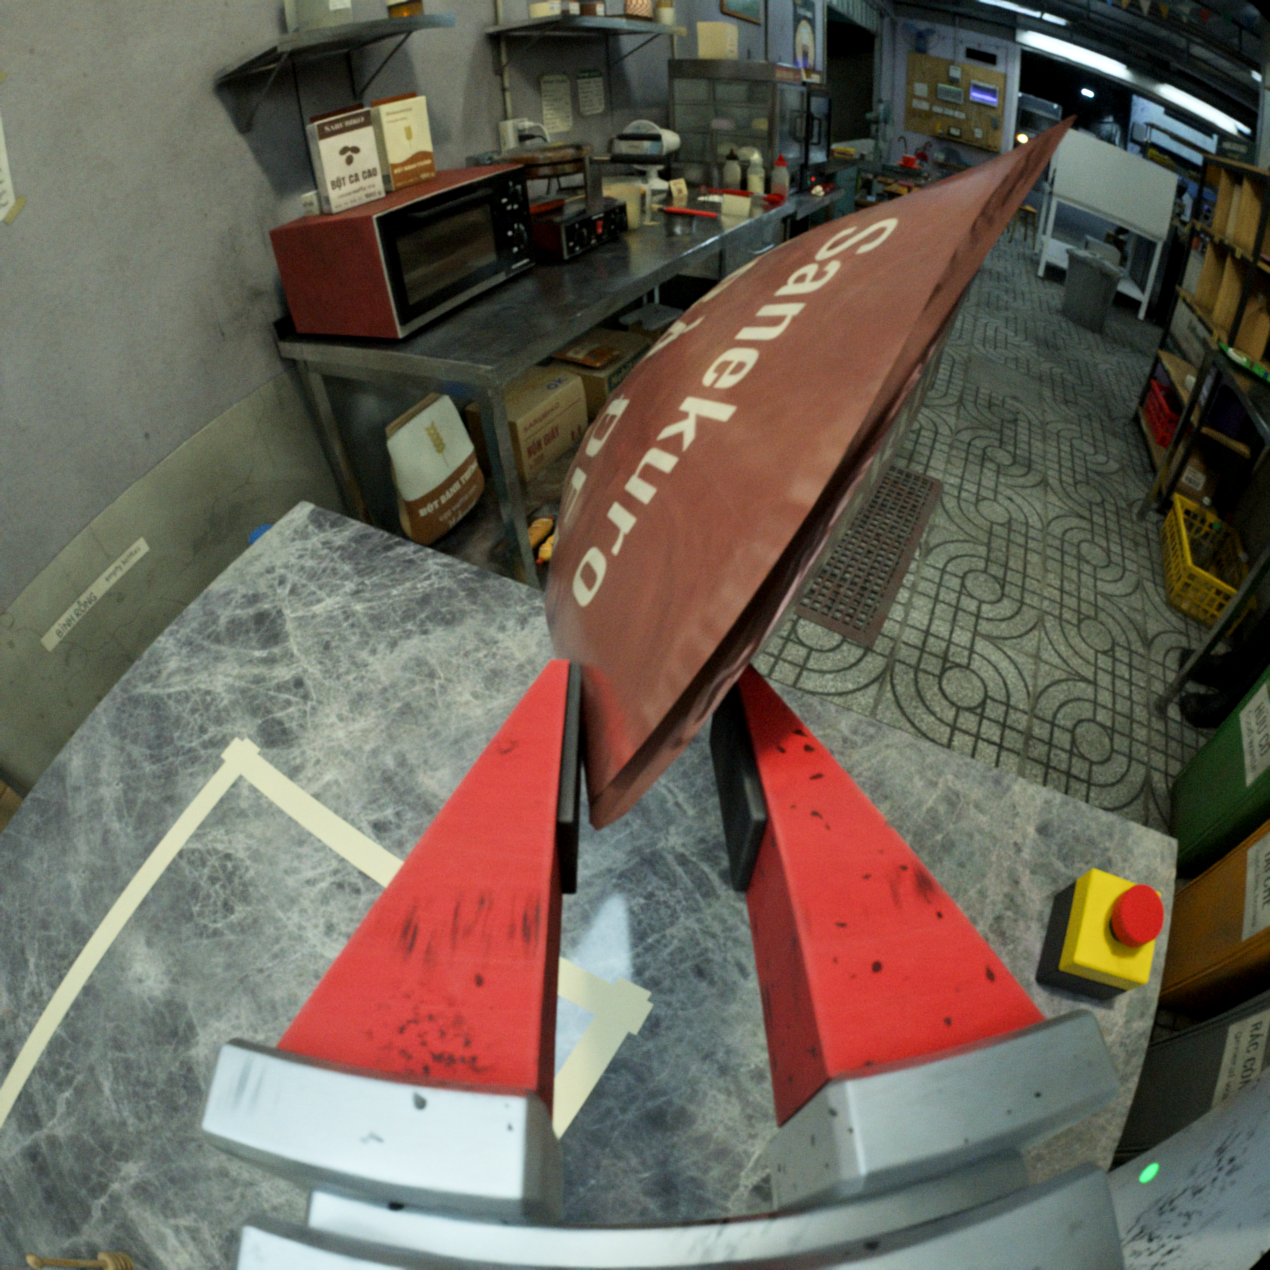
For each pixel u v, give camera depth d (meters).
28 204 0.483
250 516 1.234
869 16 3.441
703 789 0.440
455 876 0.065
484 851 0.068
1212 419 1.539
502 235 1.032
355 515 1.450
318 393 1.193
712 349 0.111
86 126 0.490
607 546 0.106
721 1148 0.281
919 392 0.099
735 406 0.091
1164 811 1.147
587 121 1.582
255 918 0.378
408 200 0.826
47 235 0.551
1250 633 1.201
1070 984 0.302
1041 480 2.002
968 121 4.658
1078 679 1.429
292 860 0.410
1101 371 2.727
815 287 0.092
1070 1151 0.232
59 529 0.815
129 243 0.708
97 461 0.847
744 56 2.144
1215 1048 0.543
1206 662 1.351
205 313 0.928
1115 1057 0.268
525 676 0.512
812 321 0.087
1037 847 0.384
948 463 2.059
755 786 0.079
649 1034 0.332
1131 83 3.018
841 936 0.058
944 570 1.709
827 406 0.071
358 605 0.574
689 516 0.086
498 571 1.490
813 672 1.504
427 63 1.015
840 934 0.059
